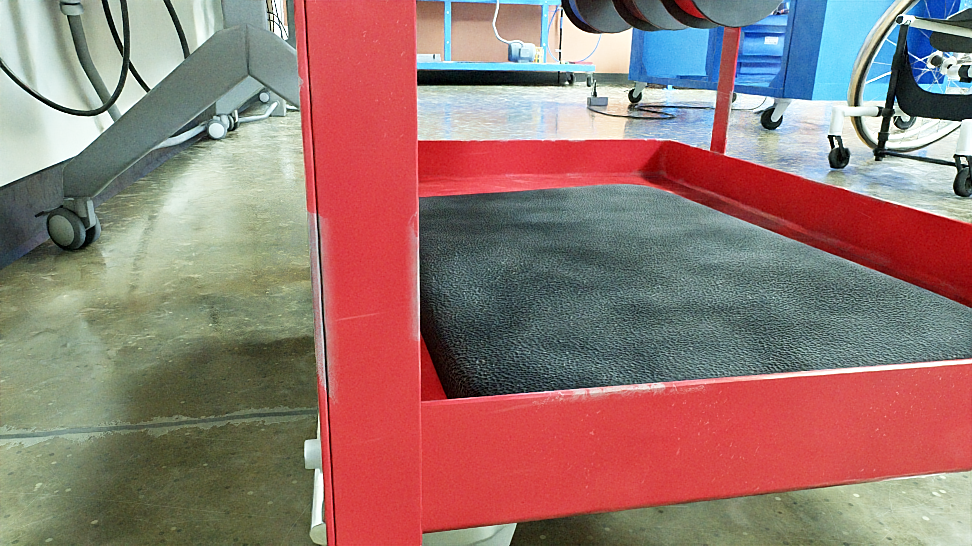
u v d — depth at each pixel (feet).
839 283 1.282
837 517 1.582
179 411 1.978
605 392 0.810
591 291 1.276
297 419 1.947
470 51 21.260
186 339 2.458
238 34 3.295
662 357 0.997
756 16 1.872
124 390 2.092
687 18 2.013
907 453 0.932
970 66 6.619
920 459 0.940
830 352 1.011
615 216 1.839
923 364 0.894
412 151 0.672
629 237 1.625
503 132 8.756
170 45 6.667
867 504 1.630
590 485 0.845
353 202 0.675
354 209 0.678
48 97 3.859
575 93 16.997
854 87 6.782
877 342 1.038
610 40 22.011
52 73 3.927
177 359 2.302
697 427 0.851
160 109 3.325
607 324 1.124
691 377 0.946
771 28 11.150
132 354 2.333
